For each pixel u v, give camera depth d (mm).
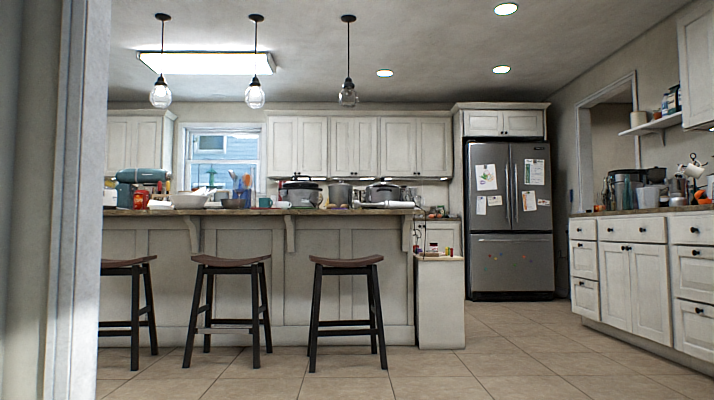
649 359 2784
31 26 1272
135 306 2655
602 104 6046
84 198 1260
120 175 3649
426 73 4897
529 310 4479
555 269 5577
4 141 1208
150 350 3019
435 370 2576
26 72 1261
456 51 4294
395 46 4174
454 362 2730
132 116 5595
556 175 5548
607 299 3286
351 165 5583
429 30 3840
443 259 3072
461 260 3080
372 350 2921
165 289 3155
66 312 1205
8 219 1222
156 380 2415
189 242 3183
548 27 3789
